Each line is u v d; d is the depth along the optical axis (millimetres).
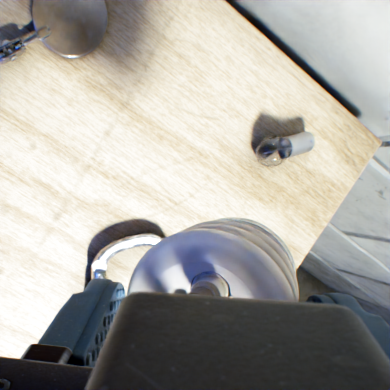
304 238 312
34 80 253
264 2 275
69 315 102
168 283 120
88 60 256
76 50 249
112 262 288
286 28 285
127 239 274
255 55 274
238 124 283
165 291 122
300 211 306
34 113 257
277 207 302
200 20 263
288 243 310
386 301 901
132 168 276
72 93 258
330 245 746
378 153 364
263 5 278
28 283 280
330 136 297
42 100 256
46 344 90
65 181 270
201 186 288
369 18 237
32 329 288
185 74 269
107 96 263
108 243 276
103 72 259
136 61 261
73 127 263
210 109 277
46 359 83
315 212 309
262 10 283
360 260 722
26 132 259
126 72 262
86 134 266
